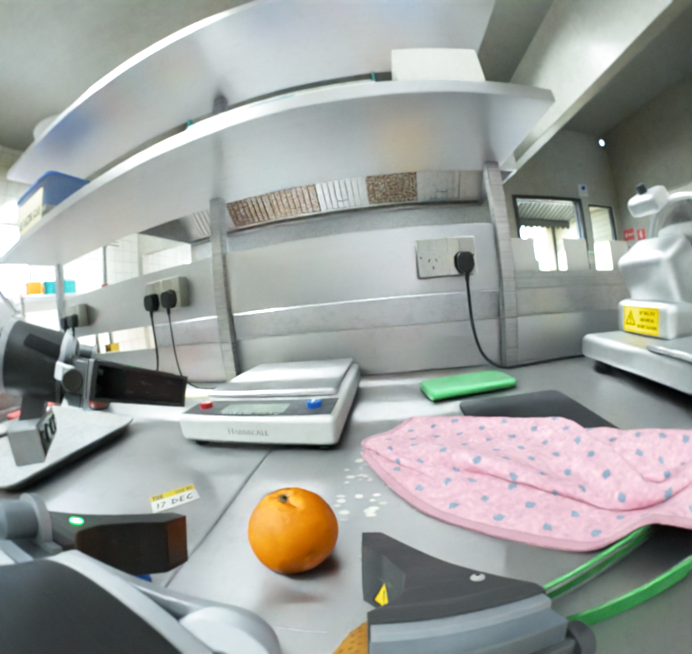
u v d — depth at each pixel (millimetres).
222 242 605
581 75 1032
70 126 399
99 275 2698
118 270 3021
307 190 2725
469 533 167
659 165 1731
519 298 603
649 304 369
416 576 66
